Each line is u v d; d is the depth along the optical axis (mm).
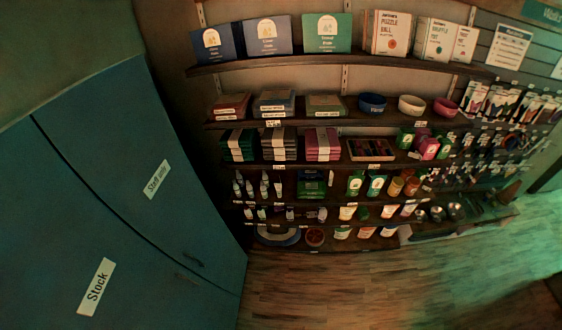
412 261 1433
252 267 1661
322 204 1174
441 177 1311
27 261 166
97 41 613
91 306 267
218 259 1042
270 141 987
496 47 600
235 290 1268
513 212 1093
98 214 354
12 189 163
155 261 538
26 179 189
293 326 1204
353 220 1360
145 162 543
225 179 1720
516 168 1069
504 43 568
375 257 1561
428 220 1340
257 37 654
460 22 594
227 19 804
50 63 417
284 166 1047
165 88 1146
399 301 1188
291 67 949
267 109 849
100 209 362
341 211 1317
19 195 174
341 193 1203
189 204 796
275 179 1370
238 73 1002
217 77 1013
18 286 139
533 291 742
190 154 1554
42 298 171
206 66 713
